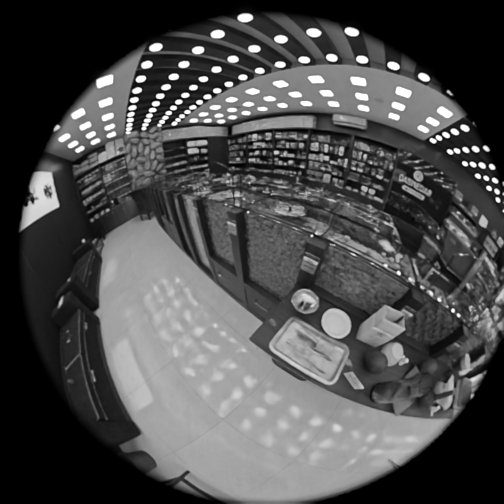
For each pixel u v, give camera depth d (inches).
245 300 42.65
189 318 43.01
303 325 17.00
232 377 29.82
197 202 31.15
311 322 17.68
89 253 43.01
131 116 34.73
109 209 87.14
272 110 100.74
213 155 168.49
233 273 38.34
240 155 177.71
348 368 12.11
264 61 21.33
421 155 48.78
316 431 15.85
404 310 11.23
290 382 29.18
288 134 119.17
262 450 11.77
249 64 21.92
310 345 15.13
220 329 41.41
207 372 29.92
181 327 39.87
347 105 54.41
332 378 11.25
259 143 146.01
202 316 44.33
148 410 13.88
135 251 70.66
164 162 118.30
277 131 126.74
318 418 19.29
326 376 11.78
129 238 84.03
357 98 38.21
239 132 148.57
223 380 28.77
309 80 34.45
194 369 29.85
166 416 14.95
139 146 79.51
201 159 159.43
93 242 58.66
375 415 14.44
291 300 20.51
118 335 29.77
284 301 20.37
